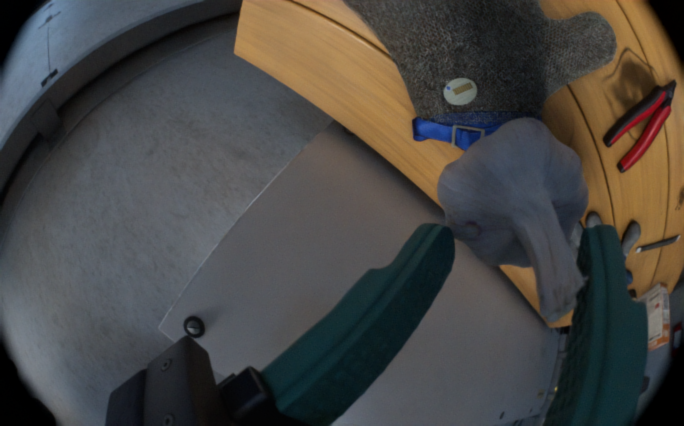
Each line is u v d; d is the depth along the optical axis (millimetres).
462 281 248
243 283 149
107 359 95
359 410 138
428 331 199
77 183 140
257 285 153
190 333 114
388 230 226
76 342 72
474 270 266
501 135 54
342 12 133
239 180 262
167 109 244
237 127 288
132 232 175
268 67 210
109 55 152
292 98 354
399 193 253
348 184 226
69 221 121
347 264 192
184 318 118
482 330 234
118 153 188
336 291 178
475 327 231
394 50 144
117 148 189
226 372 114
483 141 61
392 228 229
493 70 115
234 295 142
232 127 284
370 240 212
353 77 181
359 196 226
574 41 52
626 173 73
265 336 140
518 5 62
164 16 202
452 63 128
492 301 264
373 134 223
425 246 60
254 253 162
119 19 175
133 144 204
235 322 135
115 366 97
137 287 158
